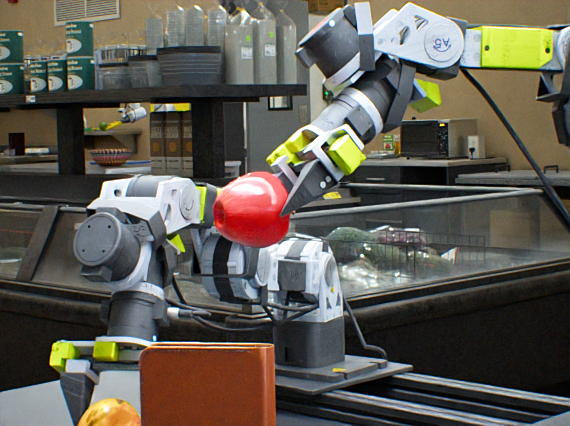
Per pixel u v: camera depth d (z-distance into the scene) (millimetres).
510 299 4987
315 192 1234
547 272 5198
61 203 6244
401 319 4537
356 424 1592
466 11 8926
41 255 5082
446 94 9102
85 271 1299
